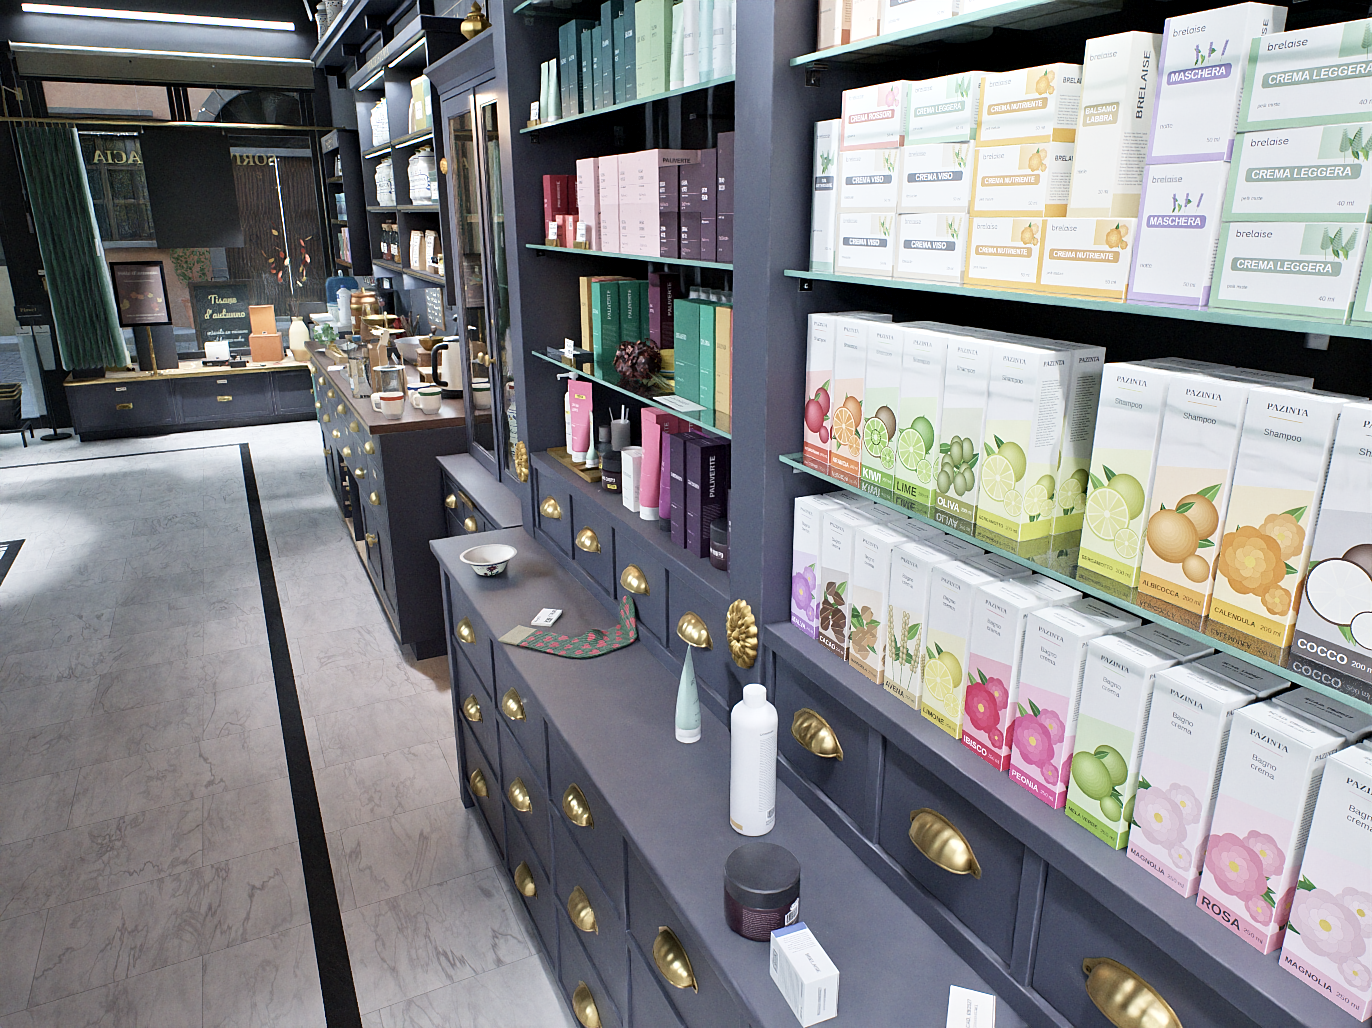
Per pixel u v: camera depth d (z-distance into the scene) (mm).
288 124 7394
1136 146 796
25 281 6841
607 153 2223
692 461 1599
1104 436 842
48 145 6097
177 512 5163
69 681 3308
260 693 3219
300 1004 1956
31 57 6487
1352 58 621
